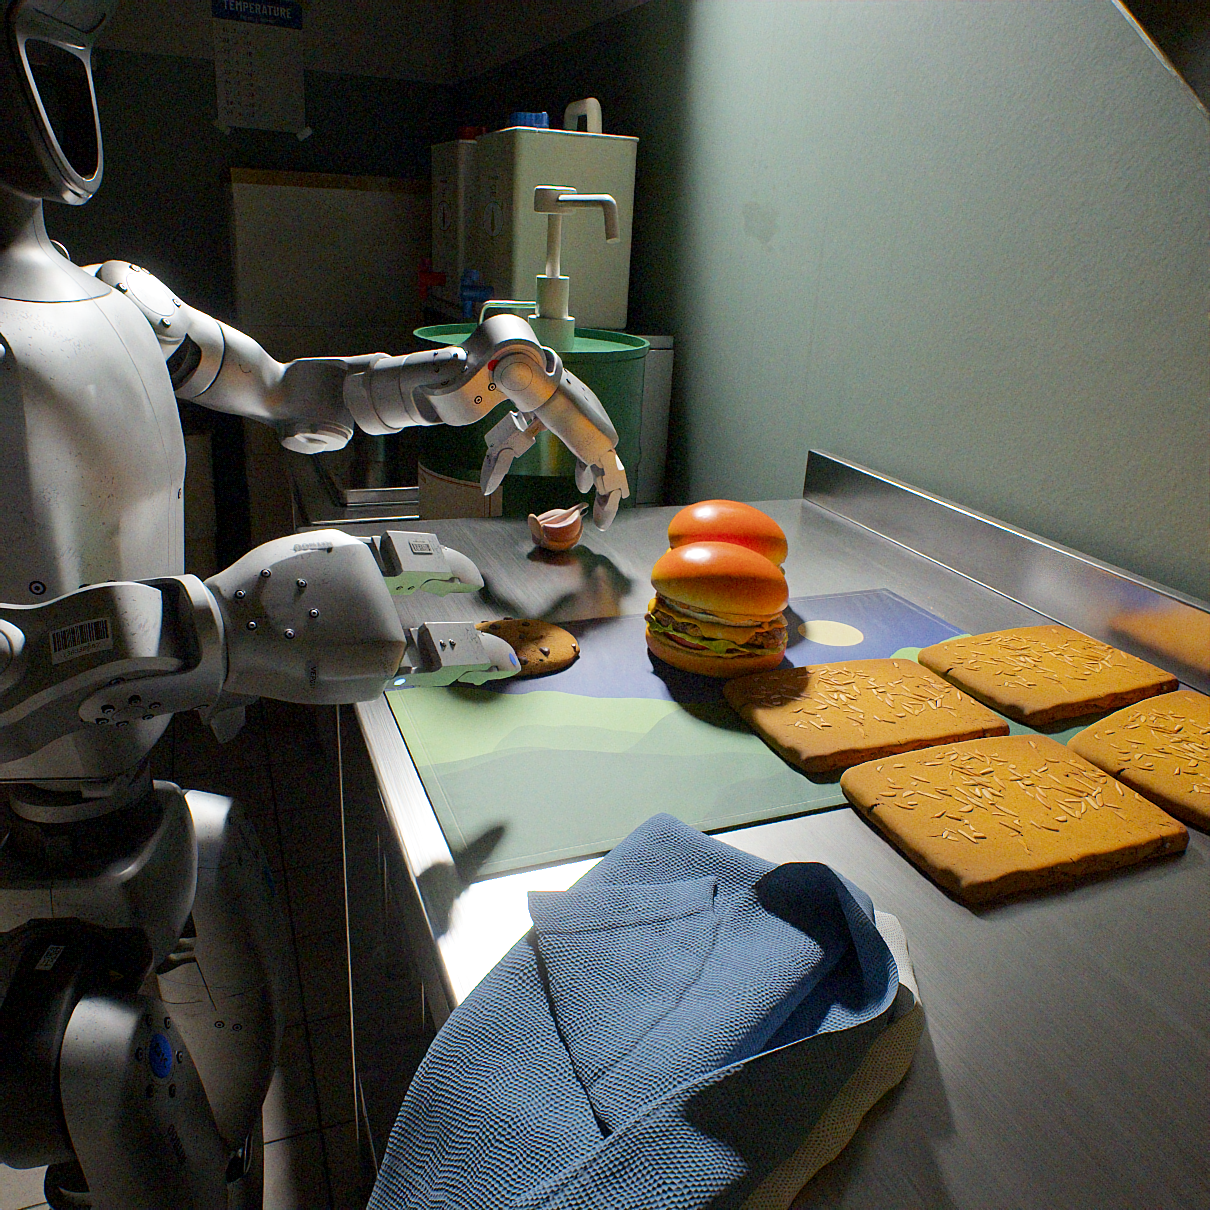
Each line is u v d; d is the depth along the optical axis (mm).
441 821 510
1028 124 860
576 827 512
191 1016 844
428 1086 357
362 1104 1148
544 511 1153
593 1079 340
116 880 636
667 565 695
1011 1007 410
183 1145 621
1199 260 724
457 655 502
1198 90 671
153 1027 621
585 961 385
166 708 425
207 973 824
